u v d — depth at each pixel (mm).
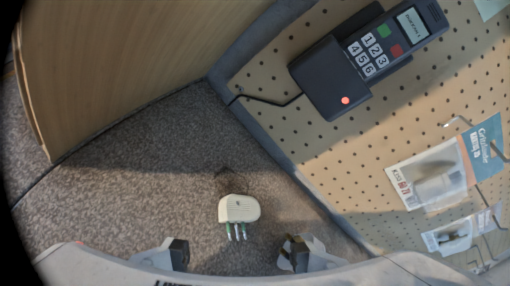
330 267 86
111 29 58
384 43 156
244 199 193
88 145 99
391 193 286
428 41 144
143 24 77
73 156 84
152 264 64
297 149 285
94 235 74
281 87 247
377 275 67
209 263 137
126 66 92
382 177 275
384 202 298
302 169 300
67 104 59
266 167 274
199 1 100
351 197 307
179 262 85
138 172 131
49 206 52
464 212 272
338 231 332
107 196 98
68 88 54
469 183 156
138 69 108
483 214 168
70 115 66
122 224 98
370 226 334
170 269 81
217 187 193
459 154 146
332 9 190
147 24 79
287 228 240
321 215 318
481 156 137
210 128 227
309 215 292
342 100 179
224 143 234
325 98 183
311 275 71
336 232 325
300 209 283
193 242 138
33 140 54
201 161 193
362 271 71
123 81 101
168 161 161
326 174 295
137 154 137
